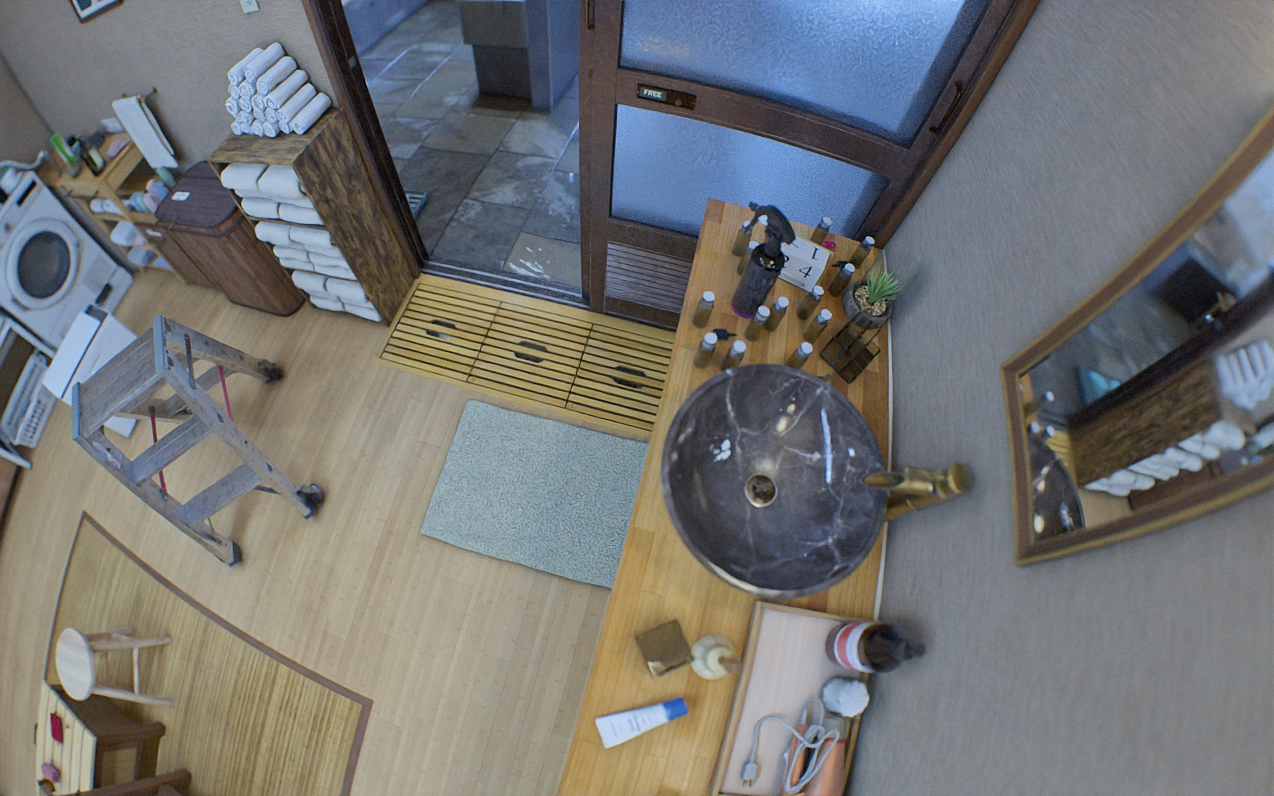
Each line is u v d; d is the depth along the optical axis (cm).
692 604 82.8
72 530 133.2
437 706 131.9
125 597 127.6
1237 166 19.5
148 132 124.0
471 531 156.7
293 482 146.8
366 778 117.6
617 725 71.8
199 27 90.4
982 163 76.5
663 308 184.0
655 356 190.8
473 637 143.0
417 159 234.1
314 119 114.3
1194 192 27.6
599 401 181.3
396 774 119.8
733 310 110.1
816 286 102.6
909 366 97.6
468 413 174.0
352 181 137.7
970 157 81.2
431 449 168.9
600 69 101.6
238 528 148.5
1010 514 55.4
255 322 186.3
